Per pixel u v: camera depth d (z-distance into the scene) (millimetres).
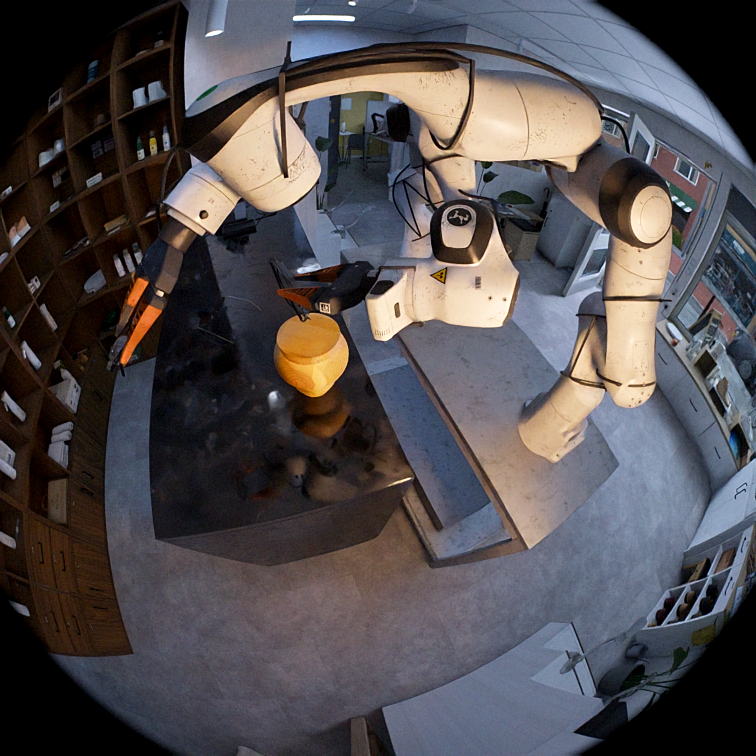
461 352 849
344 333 754
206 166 252
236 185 237
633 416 1870
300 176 255
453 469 1328
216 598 1022
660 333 1967
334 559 1249
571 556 1236
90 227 995
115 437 1455
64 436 997
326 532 723
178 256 281
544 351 2221
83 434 1164
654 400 1998
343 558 1256
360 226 3271
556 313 2576
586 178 210
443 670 878
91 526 941
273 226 1127
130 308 318
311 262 950
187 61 562
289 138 212
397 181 804
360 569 1227
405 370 1665
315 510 499
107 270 1266
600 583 1092
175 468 497
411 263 378
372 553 1282
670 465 1565
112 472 1306
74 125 460
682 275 1791
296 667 855
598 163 187
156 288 261
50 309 1084
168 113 916
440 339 874
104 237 1093
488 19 917
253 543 598
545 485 609
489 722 382
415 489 1360
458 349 855
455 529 1241
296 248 1007
